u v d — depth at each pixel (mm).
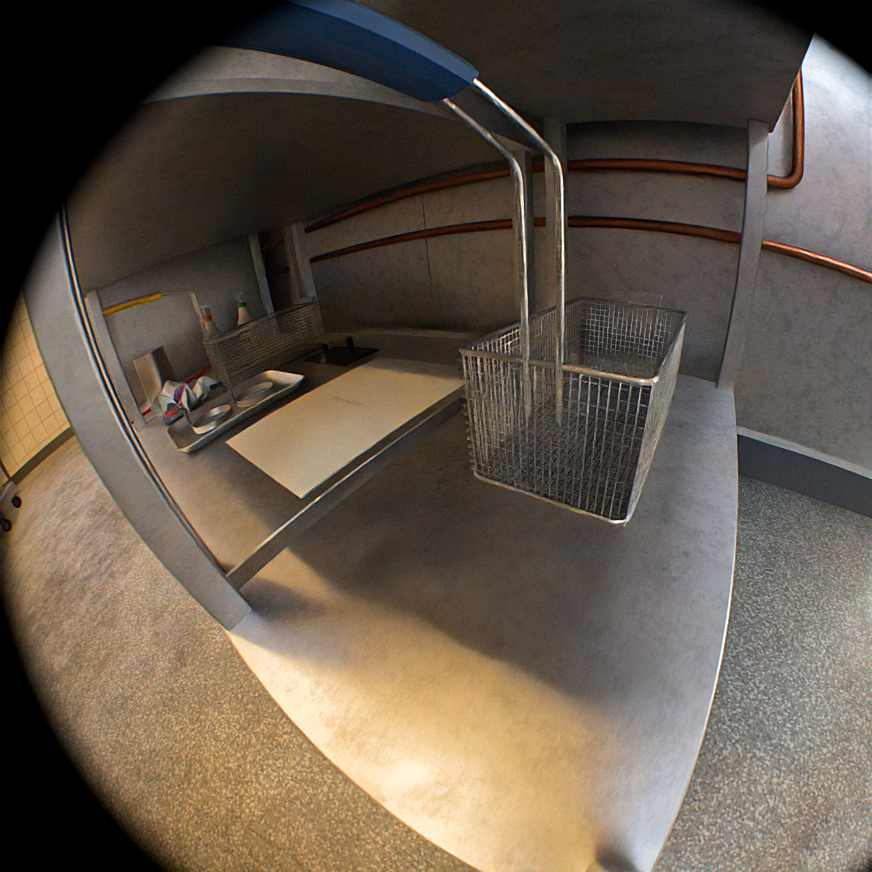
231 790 230
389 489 356
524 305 226
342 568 272
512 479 362
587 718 176
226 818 195
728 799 243
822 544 528
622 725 170
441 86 80
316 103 171
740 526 590
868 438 496
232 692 344
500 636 225
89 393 93
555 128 402
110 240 204
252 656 197
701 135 371
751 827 206
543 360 249
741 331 470
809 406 549
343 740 160
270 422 506
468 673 203
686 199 463
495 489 351
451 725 175
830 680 325
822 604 427
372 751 157
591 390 535
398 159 429
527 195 508
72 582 413
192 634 405
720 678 372
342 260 933
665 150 420
